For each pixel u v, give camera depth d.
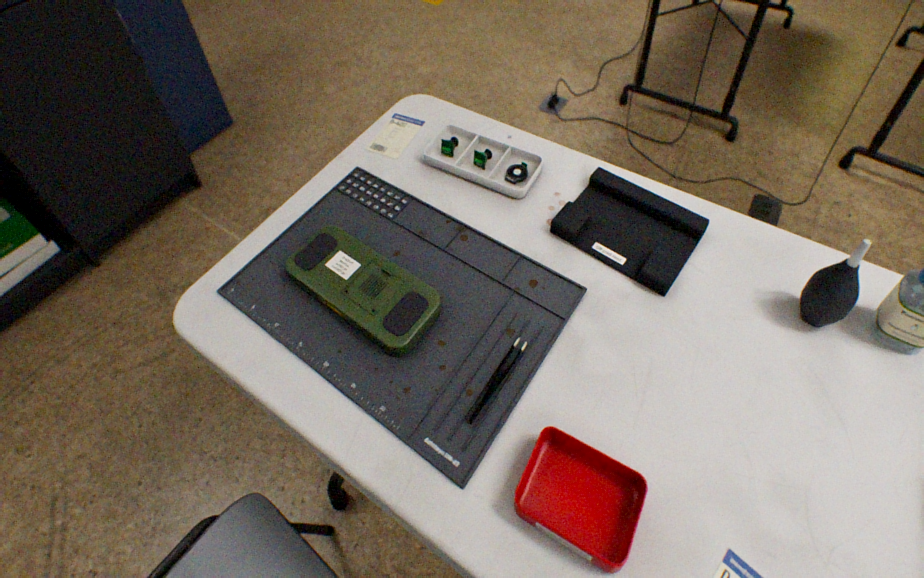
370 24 2.803
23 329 1.659
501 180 0.828
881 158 1.815
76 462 1.377
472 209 0.795
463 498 0.535
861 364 0.603
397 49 2.623
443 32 2.706
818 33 2.503
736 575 0.479
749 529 0.503
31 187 1.550
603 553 0.494
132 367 1.550
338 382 0.622
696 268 0.702
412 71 2.487
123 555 1.230
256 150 2.171
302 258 0.715
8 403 1.497
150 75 1.915
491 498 0.533
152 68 1.912
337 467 0.576
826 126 2.069
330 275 0.697
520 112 2.236
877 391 0.582
